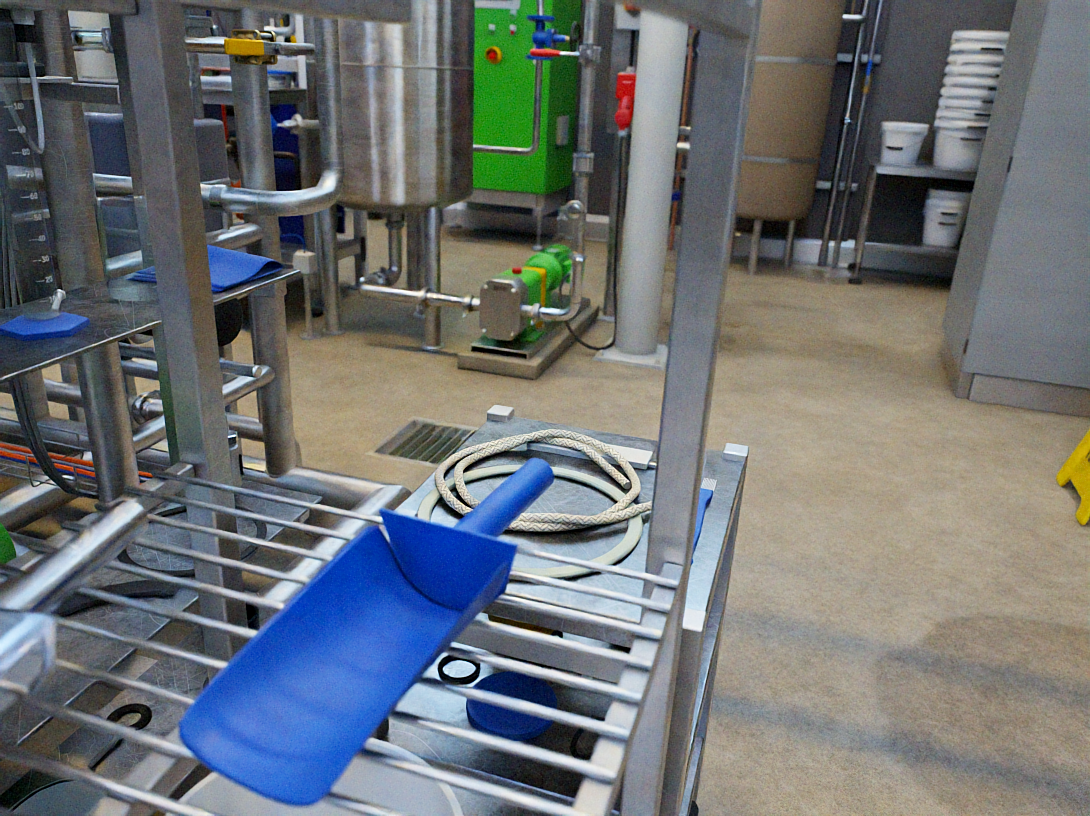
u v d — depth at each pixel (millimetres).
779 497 2263
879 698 1550
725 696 1538
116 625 858
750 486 2315
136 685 464
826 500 2259
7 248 1144
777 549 2017
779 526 2119
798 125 4350
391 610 522
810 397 2968
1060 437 2729
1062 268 2761
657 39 2824
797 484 2339
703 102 498
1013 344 2886
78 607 876
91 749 968
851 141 4782
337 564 507
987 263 2824
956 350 3090
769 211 4510
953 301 3323
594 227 5391
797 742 1440
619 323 3241
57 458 1499
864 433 2691
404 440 2501
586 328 3594
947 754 1429
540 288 3161
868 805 1322
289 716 442
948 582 1917
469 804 1081
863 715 1507
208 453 717
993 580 1932
